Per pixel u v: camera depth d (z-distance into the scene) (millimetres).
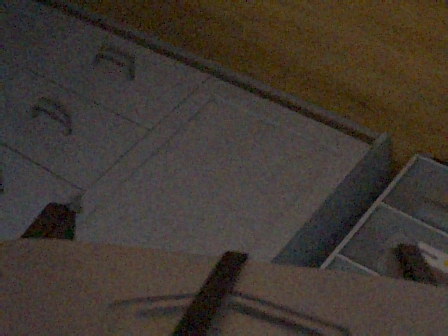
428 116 2011
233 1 2199
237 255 168
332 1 1970
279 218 1983
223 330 135
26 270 152
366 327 143
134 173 2148
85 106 2327
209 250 1958
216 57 2405
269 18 2152
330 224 2072
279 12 2113
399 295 160
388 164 2209
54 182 2153
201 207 2046
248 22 2215
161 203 2071
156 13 2452
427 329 146
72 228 231
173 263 162
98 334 130
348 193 2084
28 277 149
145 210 2063
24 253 159
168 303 143
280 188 2053
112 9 2585
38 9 2663
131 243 2001
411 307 155
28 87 2415
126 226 2038
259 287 155
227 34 2305
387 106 2082
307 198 2011
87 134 2253
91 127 2269
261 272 162
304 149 2126
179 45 2482
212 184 2090
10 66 2490
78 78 2410
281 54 2214
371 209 1987
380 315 149
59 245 165
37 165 2202
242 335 134
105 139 2231
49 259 157
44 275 150
